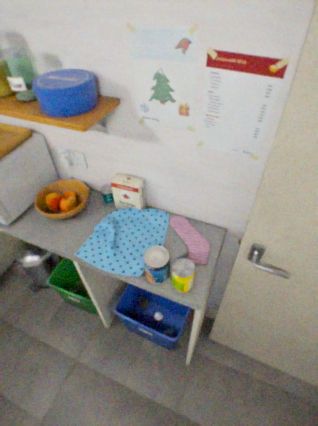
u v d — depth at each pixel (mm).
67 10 750
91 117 777
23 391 1436
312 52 469
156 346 1602
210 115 793
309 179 636
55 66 898
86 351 1587
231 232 1107
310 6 537
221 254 1237
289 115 559
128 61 782
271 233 808
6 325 1705
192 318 1723
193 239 1046
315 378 1355
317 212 687
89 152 1127
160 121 879
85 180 1276
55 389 1443
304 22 559
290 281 919
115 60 796
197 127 839
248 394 1410
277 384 1440
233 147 835
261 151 806
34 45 874
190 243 1032
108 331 1672
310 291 908
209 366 1515
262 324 1210
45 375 1494
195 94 768
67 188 1244
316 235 738
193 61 708
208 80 726
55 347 1605
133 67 788
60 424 1328
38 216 1165
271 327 1193
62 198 1120
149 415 1353
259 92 693
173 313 1746
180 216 1139
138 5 668
